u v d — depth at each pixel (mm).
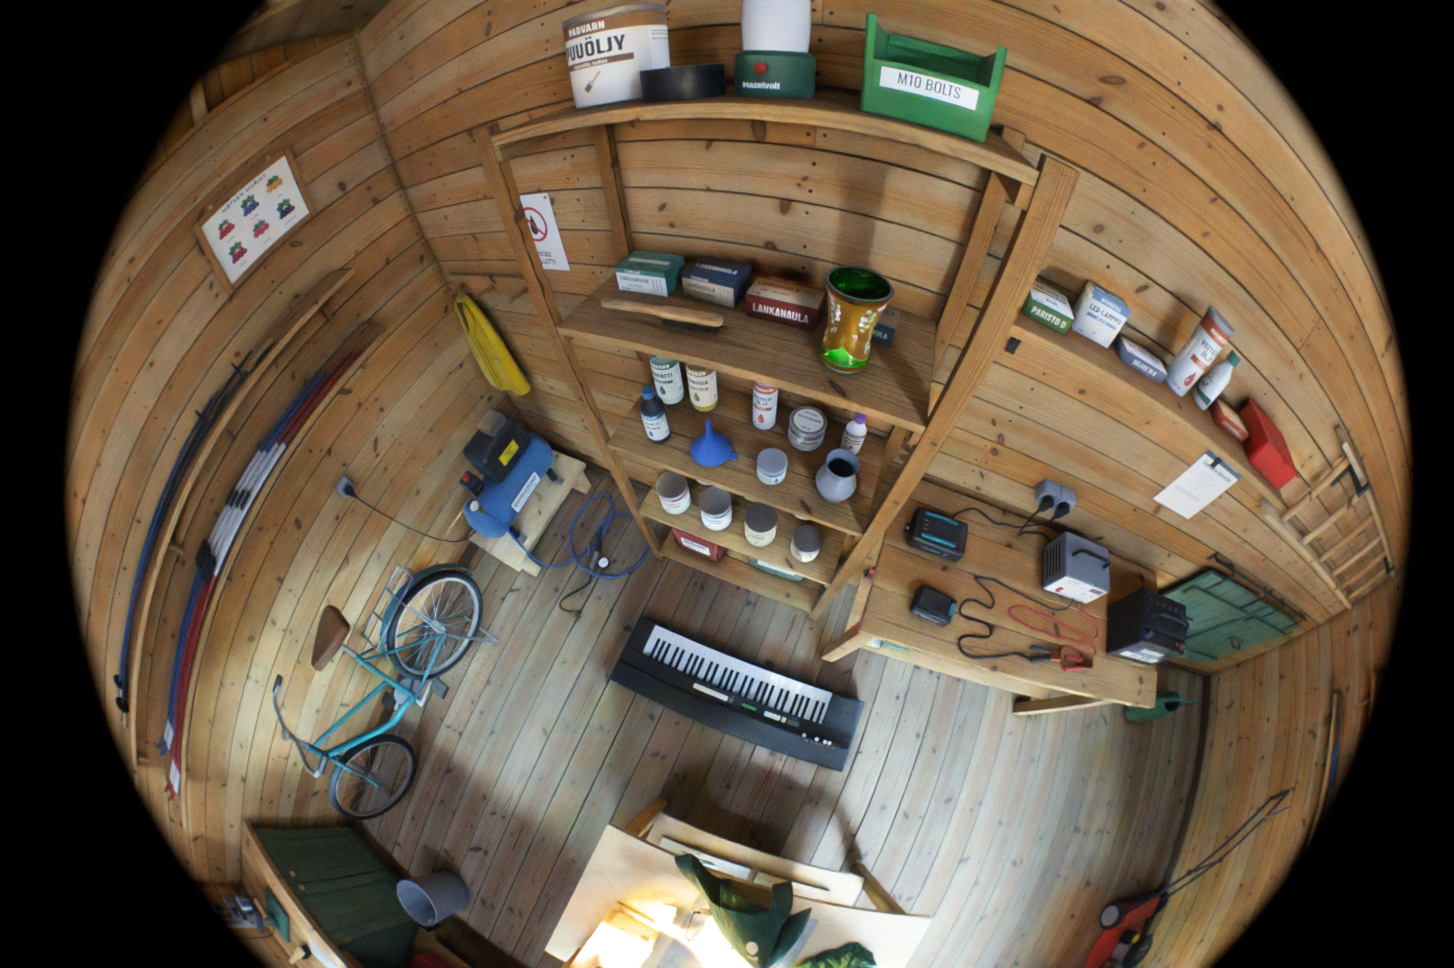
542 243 975
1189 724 1160
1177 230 316
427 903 792
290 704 812
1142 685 767
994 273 614
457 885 952
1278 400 316
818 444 1092
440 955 589
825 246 734
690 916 685
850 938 622
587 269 1018
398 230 951
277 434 702
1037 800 1213
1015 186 284
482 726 1487
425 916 698
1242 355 352
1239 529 602
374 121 589
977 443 986
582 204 827
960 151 271
